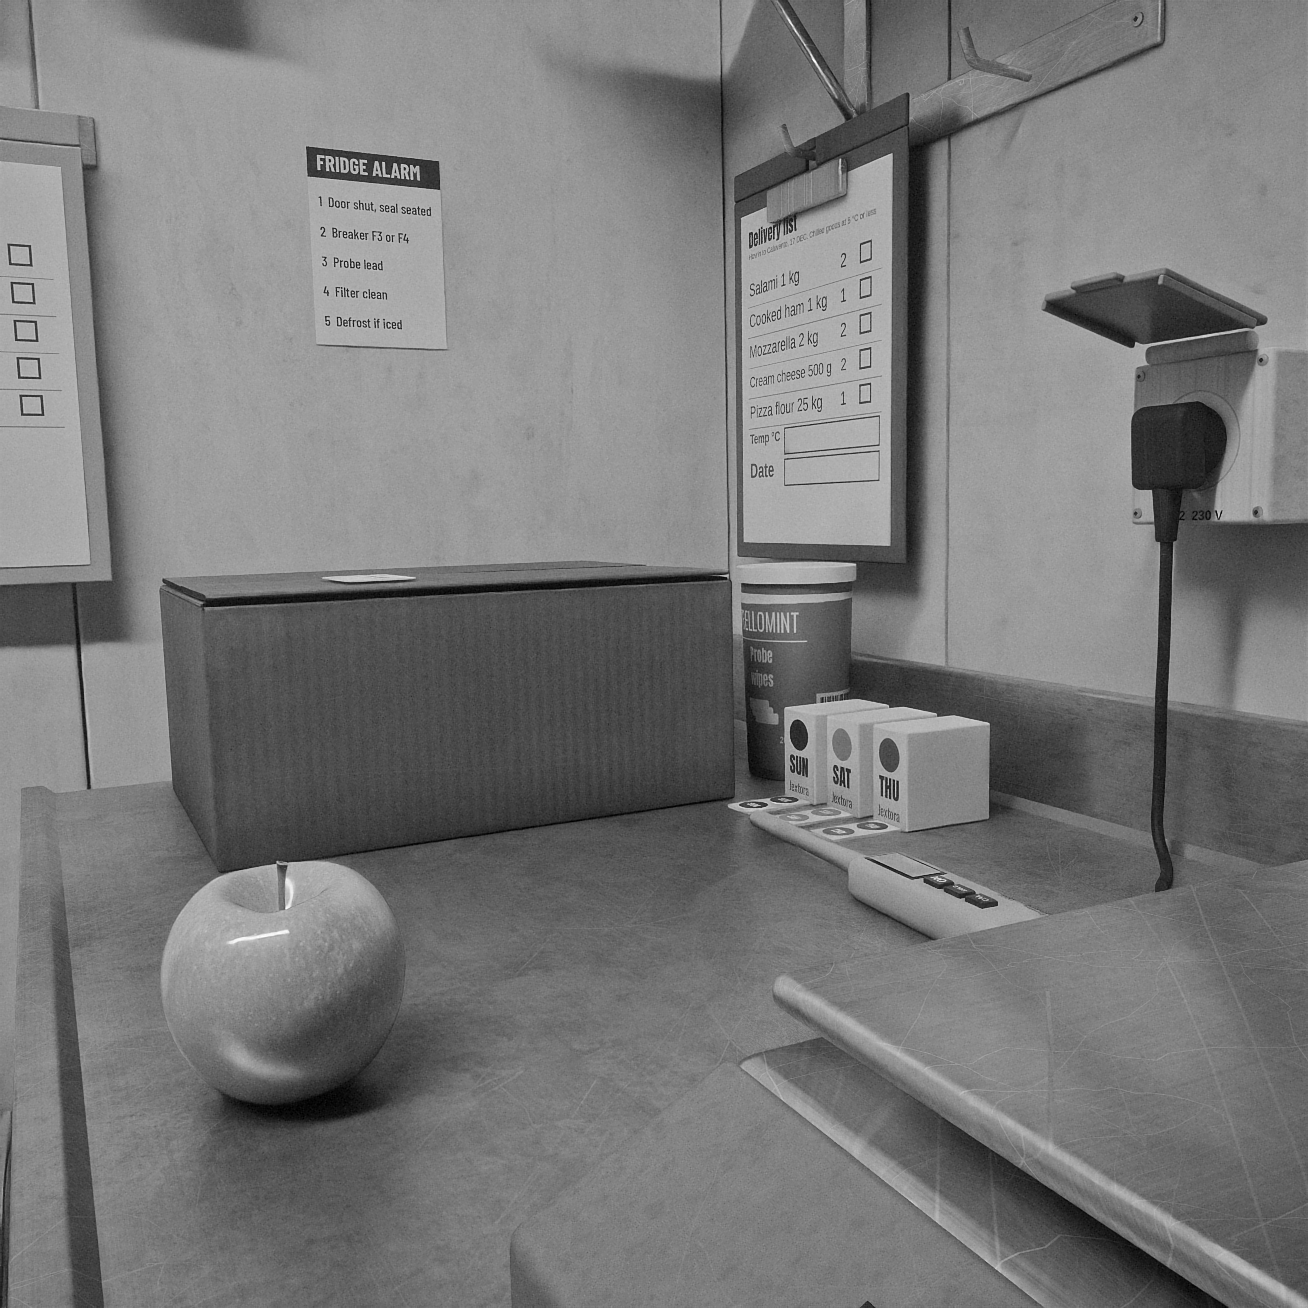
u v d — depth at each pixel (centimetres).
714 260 109.9
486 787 72.7
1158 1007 24.2
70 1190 34.2
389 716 69.6
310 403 95.0
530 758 73.8
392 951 39.9
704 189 108.8
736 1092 24.9
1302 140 60.9
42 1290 29.6
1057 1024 23.6
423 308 98.2
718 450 111.9
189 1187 35.1
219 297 91.3
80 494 85.1
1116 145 71.1
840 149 89.2
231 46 90.1
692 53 107.1
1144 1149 19.0
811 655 84.0
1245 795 62.4
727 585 79.0
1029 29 76.4
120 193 87.6
